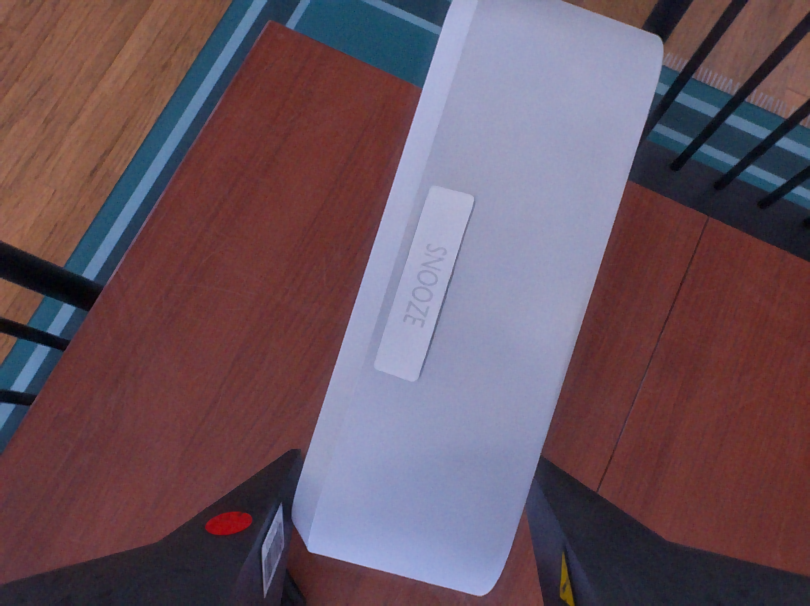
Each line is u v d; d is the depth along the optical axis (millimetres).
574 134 110
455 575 112
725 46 1312
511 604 379
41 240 1201
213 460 395
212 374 407
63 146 1243
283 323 414
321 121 446
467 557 110
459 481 109
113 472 393
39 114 1257
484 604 379
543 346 109
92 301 580
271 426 400
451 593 380
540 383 109
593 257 109
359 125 446
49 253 1195
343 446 111
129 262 422
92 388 404
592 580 84
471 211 113
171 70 1282
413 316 107
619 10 1327
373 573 382
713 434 403
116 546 383
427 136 112
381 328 111
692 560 89
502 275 110
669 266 427
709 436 402
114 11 1310
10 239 1200
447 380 110
